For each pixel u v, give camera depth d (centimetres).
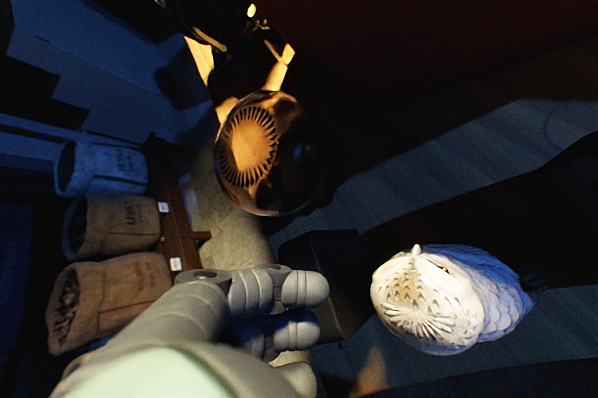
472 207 23.8
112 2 235.6
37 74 517.5
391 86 24.1
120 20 227.8
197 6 37.4
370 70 21.4
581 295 20.0
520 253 20.3
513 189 22.4
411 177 27.1
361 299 22.3
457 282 11.0
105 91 188.8
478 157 24.0
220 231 169.5
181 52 225.7
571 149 14.0
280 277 10.6
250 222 153.6
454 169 25.0
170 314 5.6
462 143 24.8
